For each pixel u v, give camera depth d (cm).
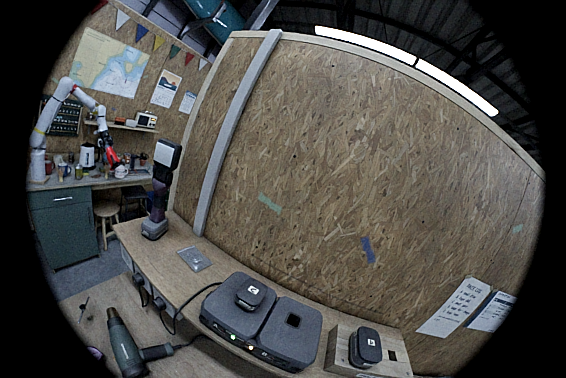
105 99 87.1
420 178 34.7
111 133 107.9
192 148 54.5
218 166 49.1
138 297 38.9
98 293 28.5
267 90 44.8
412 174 35.4
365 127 38.2
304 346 23.0
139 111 129.2
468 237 29.7
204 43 160.7
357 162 39.6
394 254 37.8
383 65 34.4
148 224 39.5
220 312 25.1
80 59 48.9
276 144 45.2
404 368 18.4
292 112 43.3
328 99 40.2
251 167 47.9
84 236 73.7
